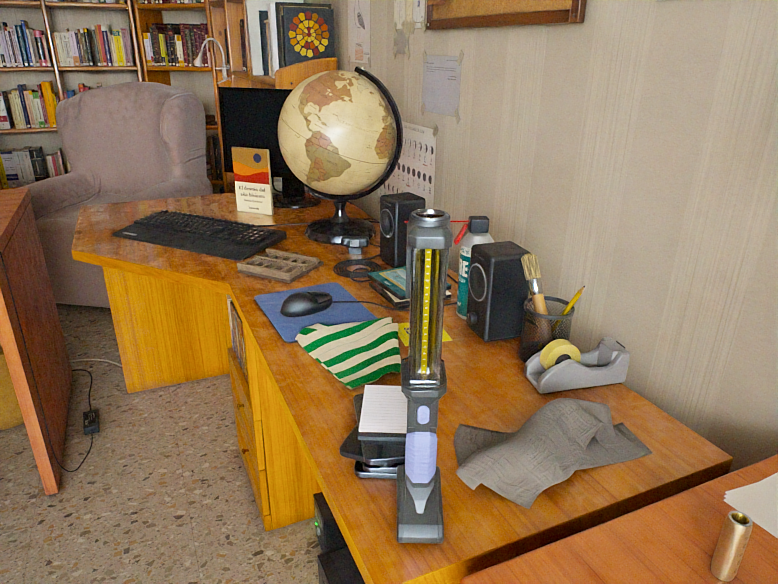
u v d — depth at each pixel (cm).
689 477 72.0
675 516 62.5
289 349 100.3
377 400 79.0
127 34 337.3
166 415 203.2
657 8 90.1
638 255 101.3
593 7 101.9
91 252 146.0
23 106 329.6
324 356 97.3
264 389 138.2
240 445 180.9
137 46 340.6
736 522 52.5
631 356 106.5
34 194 266.1
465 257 107.2
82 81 357.6
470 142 145.6
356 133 137.4
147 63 345.4
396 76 178.4
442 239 50.2
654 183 95.8
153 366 215.7
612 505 67.1
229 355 168.4
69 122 285.5
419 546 60.9
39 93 330.3
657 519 62.1
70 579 140.3
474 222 105.2
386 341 99.3
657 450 75.9
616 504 67.4
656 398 102.5
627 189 101.3
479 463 68.5
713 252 87.7
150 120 291.7
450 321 111.2
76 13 343.6
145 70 345.7
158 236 155.7
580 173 111.4
